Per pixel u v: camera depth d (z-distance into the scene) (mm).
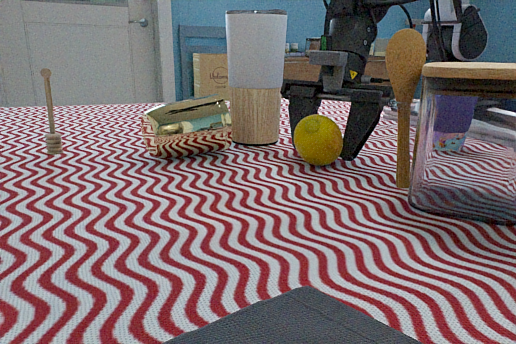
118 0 5307
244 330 233
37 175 495
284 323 238
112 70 3220
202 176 500
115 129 749
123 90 3286
